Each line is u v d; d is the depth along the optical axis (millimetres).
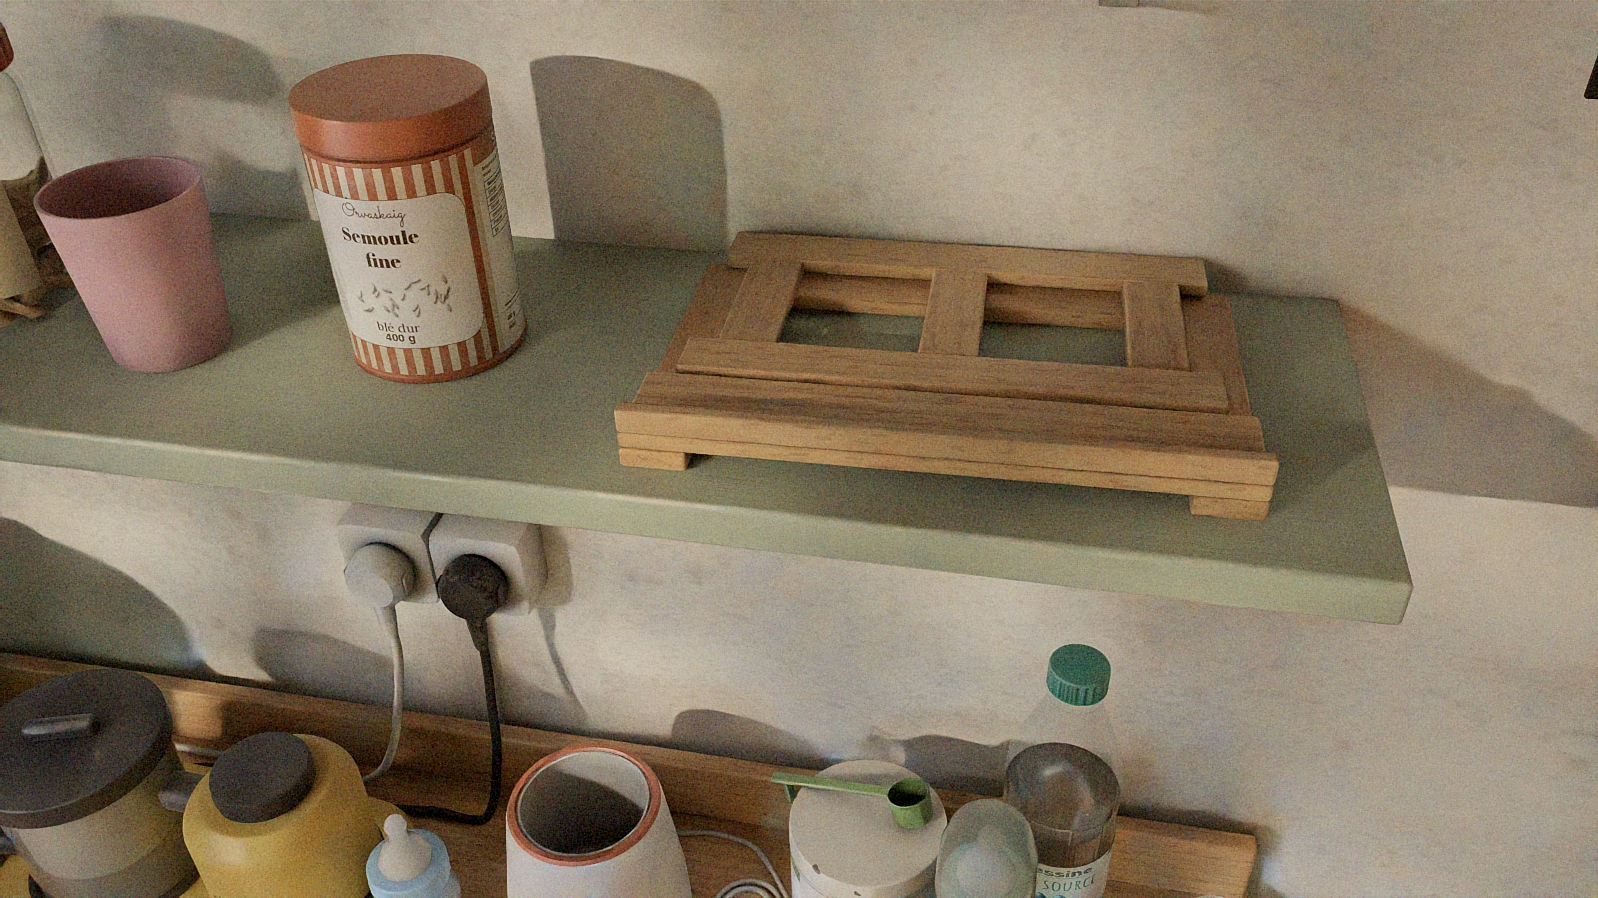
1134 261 671
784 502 543
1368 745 850
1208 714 862
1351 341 689
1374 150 630
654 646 932
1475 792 855
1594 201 623
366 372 633
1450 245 649
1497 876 895
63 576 1021
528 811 853
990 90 650
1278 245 667
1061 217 682
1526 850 875
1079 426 553
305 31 708
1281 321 656
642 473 562
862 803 838
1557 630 769
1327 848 913
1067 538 521
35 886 882
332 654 1010
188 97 747
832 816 830
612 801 896
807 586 869
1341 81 615
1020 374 586
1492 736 825
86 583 1020
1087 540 520
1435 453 717
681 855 876
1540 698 800
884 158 683
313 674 1029
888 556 538
